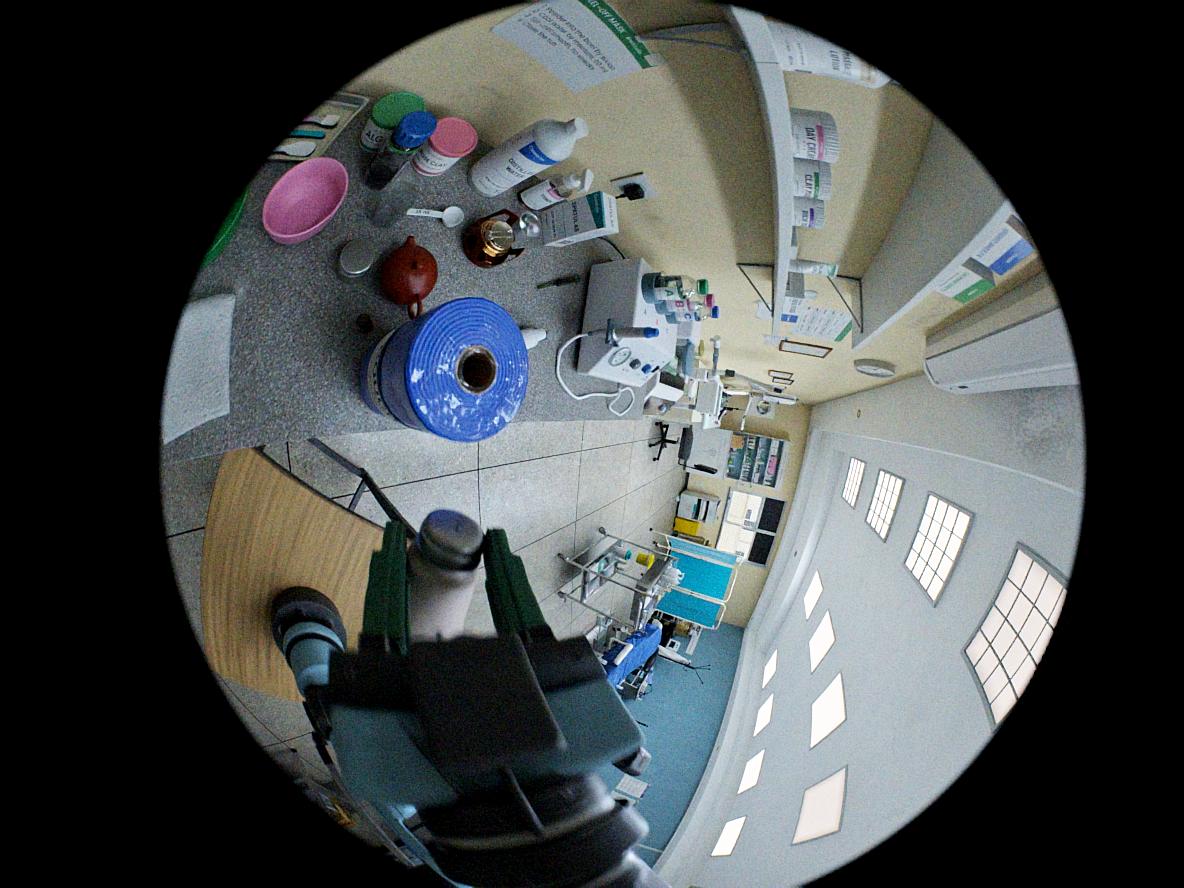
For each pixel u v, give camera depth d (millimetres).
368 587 70
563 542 2328
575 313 638
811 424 4513
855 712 937
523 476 1766
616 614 3970
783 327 1188
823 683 1661
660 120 226
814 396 3318
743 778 1678
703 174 359
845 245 420
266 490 162
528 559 1943
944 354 483
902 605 1097
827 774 656
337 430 242
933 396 864
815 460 4343
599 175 402
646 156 331
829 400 3297
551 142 211
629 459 3215
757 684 3465
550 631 96
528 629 92
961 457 675
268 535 159
